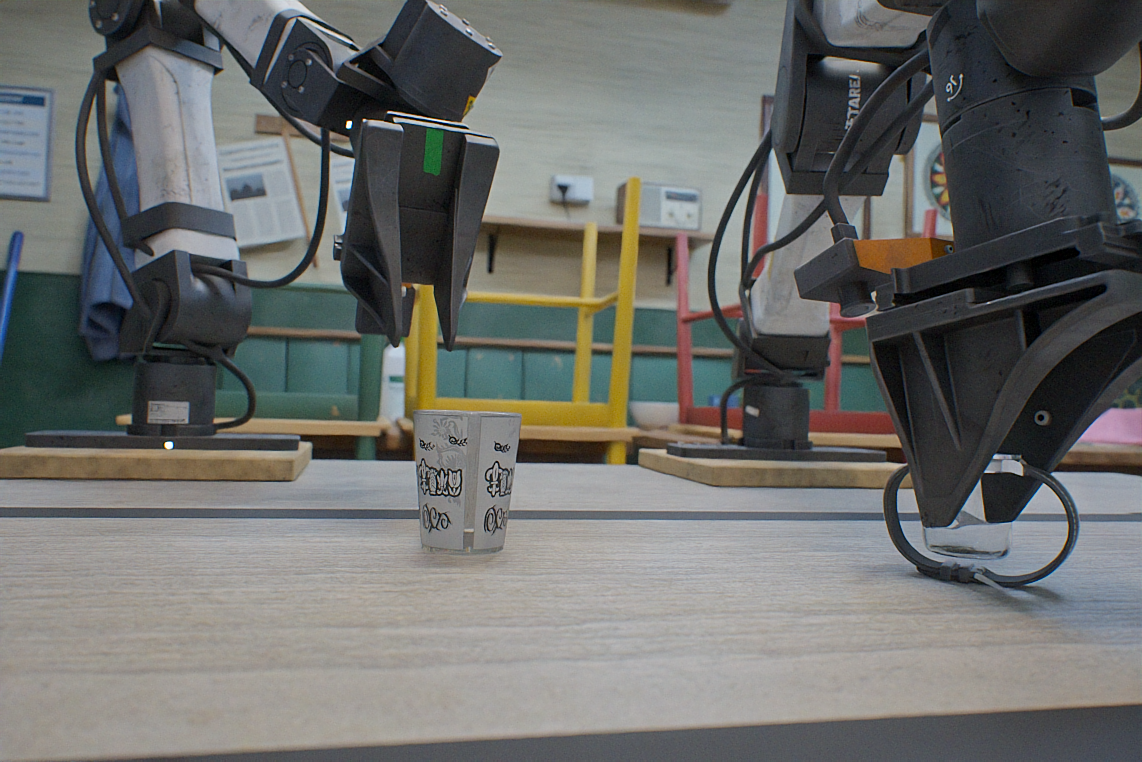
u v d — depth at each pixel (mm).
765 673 228
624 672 225
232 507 510
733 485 735
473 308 2844
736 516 543
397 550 388
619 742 178
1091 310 285
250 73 743
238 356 2640
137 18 736
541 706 198
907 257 384
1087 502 708
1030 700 213
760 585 339
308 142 2742
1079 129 327
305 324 2726
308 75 608
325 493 594
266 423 1430
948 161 356
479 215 520
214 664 220
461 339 2771
